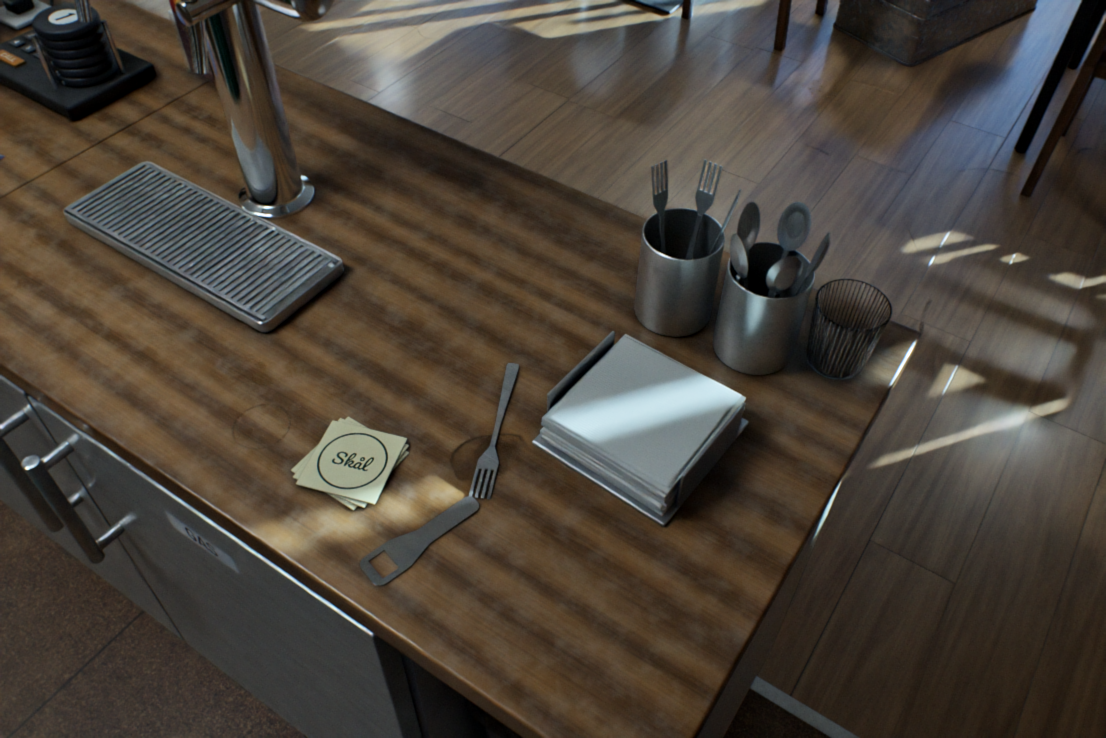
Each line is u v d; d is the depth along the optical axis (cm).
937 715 177.0
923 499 210.5
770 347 108.3
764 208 282.1
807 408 108.7
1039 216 280.8
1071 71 338.2
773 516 98.5
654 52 344.8
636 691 85.4
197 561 122.5
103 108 149.9
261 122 121.7
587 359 105.2
